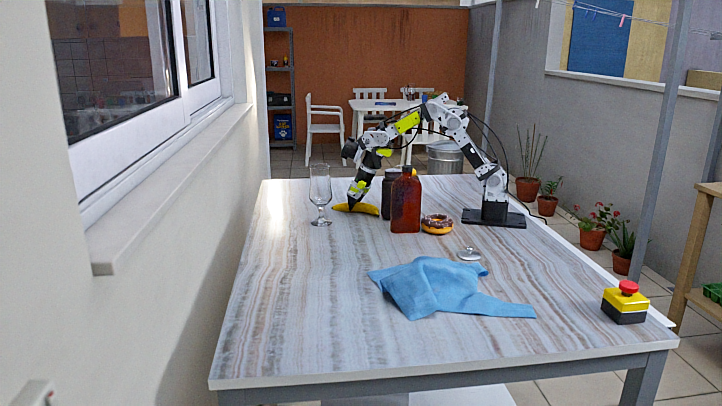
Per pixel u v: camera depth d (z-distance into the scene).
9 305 0.437
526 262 1.265
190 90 1.621
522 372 0.908
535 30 4.571
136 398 0.749
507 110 5.322
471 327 0.974
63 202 0.549
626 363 0.938
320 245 1.367
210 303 1.331
